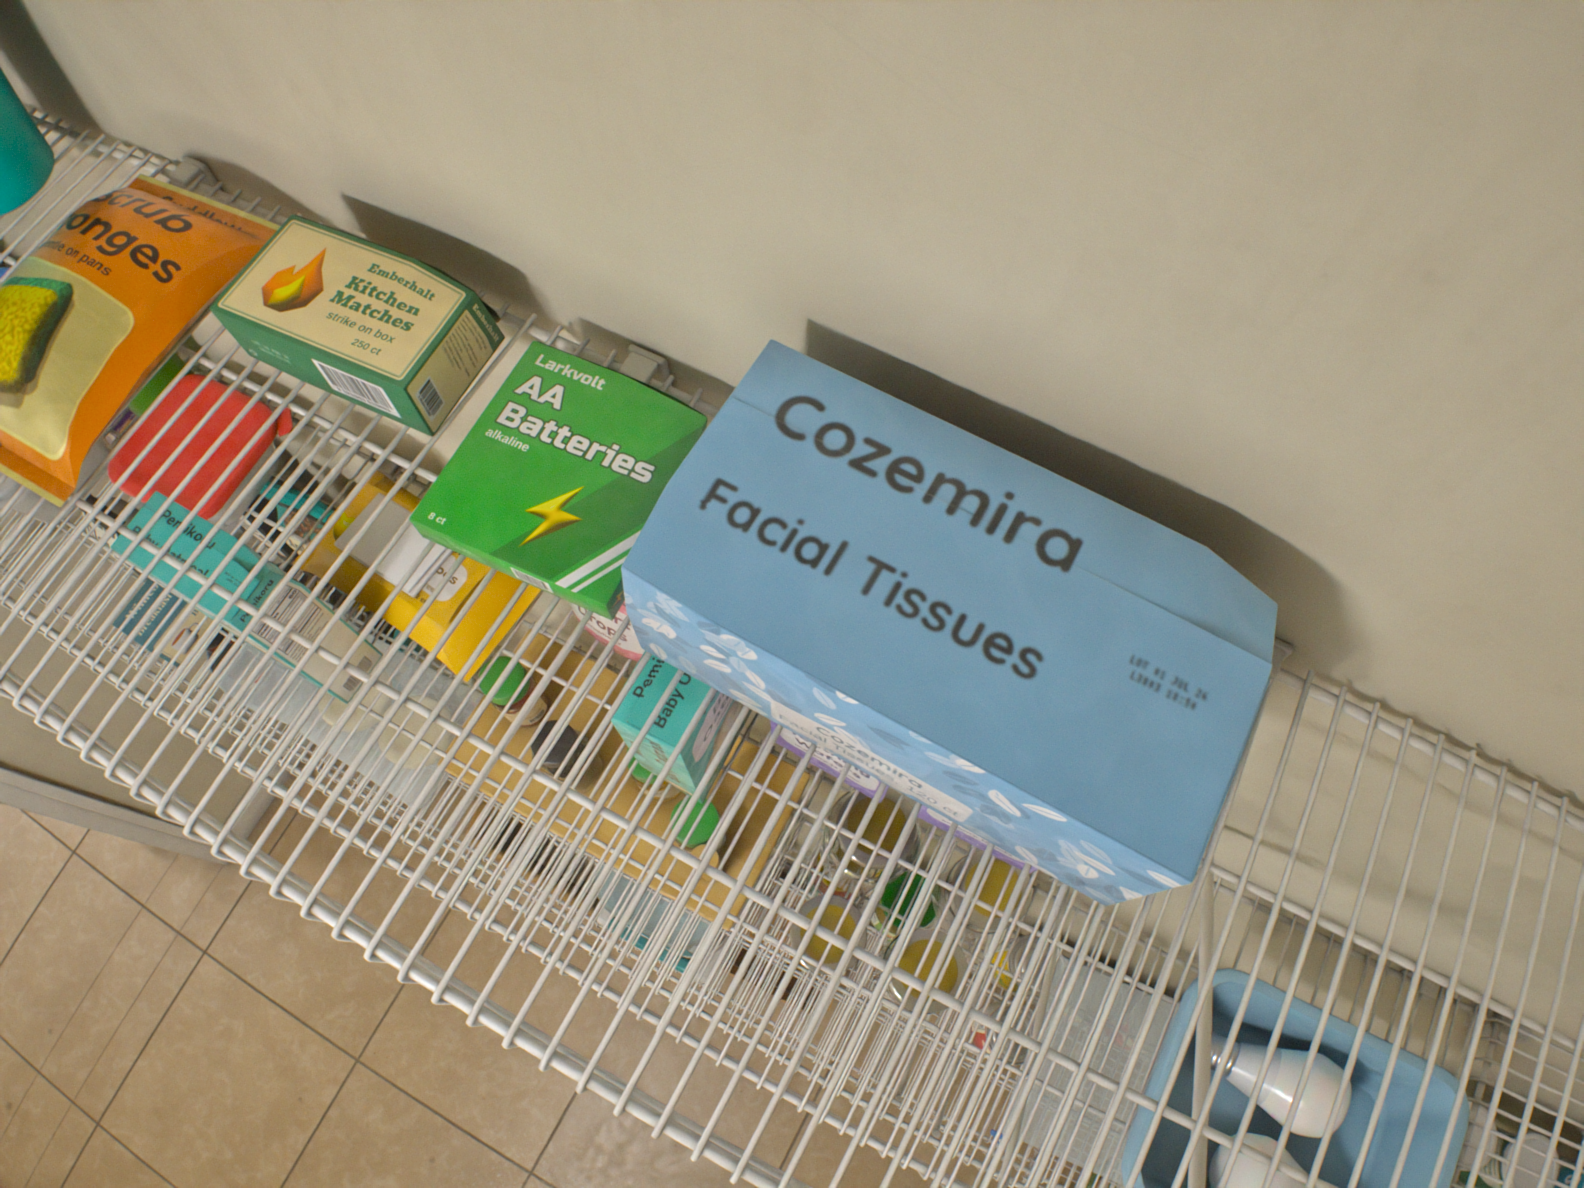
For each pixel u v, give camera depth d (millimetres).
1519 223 203
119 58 446
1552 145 184
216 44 396
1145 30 212
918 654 310
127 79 462
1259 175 230
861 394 350
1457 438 266
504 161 379
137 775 377
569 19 295
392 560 715
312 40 364
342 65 370
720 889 878
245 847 388
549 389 427
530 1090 1919
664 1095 1923
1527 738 370
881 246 320
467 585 724
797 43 264
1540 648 321
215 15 377
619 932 354
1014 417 365
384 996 1982
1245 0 194
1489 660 343
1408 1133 328
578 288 438
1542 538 279
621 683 955
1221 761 297
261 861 366
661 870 884
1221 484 339
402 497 772
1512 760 389
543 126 348
